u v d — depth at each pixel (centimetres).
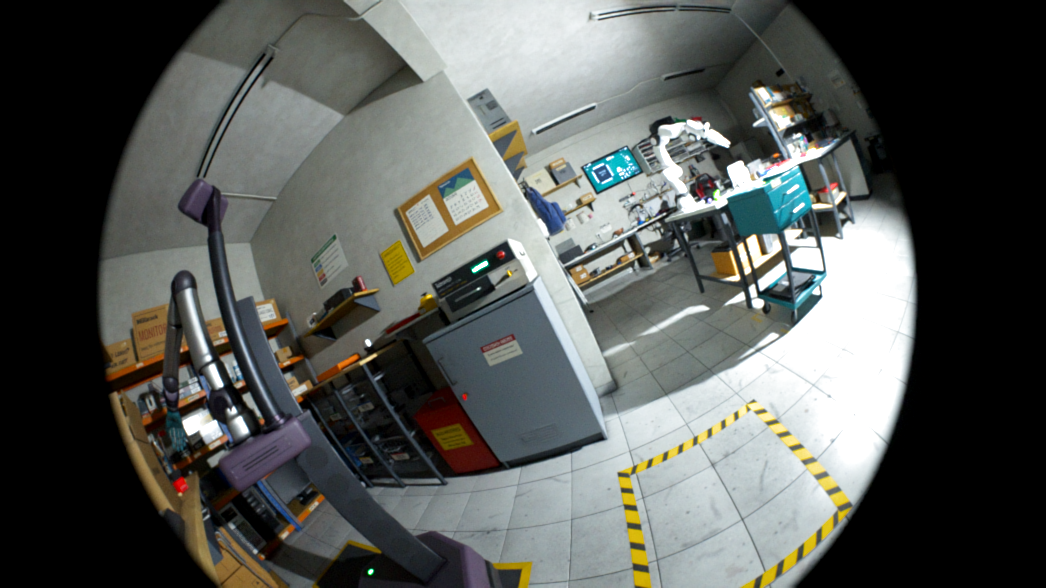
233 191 132.8
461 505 110.0
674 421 97.9
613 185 441.7
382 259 172.3
